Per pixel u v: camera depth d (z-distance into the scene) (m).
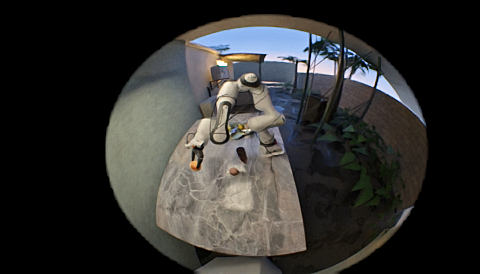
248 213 0.493
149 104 0.380
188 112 1.204
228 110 0.408
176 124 0.965
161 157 0.699
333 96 0.958
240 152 0.606
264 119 0.560
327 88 3.555
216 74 1.602
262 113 1.399
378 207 0.725
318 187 1.339
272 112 0.554
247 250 0.275
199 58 0.845
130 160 0.229
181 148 0.880
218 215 0.459
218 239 0.315
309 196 1.244
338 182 1.364
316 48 0.693
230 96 0.415
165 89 0.521
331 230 0.753
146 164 0.448
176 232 0.239
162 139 0.721
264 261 0.363
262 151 0.821
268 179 0.676
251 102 3.683
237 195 0.581
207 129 0.441
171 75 0.467
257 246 0.308
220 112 0.391
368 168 1.496
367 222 0.596
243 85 0.411
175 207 0.417
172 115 0.842
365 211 0.806
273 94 5.164
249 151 0.861
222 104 0.387
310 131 2.379
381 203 0.756
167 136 0.810
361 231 0.500
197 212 0.443
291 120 2.742
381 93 0.920
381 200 0.811
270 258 0.484
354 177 1.391
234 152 0.850
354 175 1.423
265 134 0.643
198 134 0.431
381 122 1.405
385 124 1.262
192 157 0.505
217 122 0.396
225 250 0.249
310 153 1.849
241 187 0.626
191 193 0.544
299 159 1.746
